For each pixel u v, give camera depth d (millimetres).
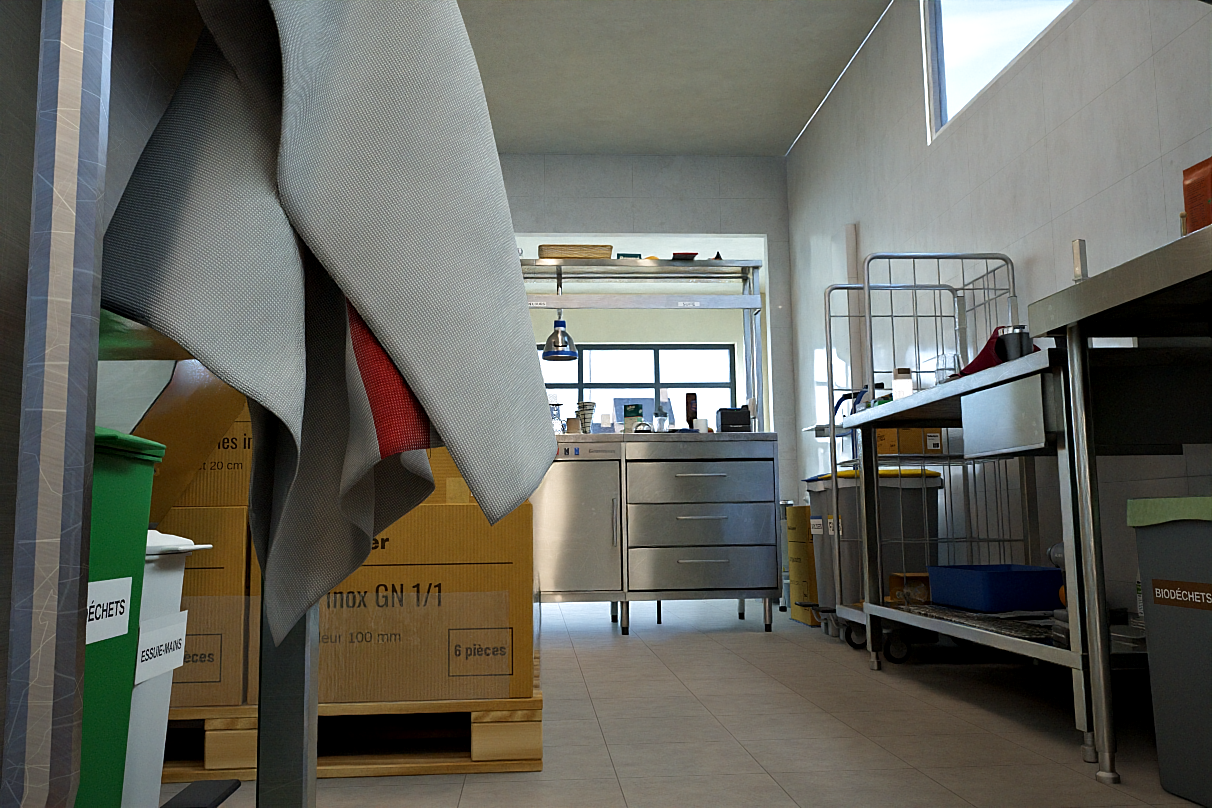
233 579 2042
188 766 2026
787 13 4997
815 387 6254
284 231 513
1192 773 1739
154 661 1359
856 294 5423
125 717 1152
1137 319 2005
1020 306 3634
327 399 600
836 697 2825
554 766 2072
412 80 544
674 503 4537
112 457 1090
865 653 3738
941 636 4238
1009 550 3730
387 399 505
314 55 517
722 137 6601
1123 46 2994
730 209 6873
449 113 549
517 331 561
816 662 3522
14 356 349
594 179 6831
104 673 1090
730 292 11086
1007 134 3724
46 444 233
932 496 4050
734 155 6920
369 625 2048
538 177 6806
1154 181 2850
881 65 5047
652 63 5520
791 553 5013
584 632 4597
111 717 1113
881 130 5053
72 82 243
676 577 4474
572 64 5518
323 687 2029
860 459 3414
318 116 528
